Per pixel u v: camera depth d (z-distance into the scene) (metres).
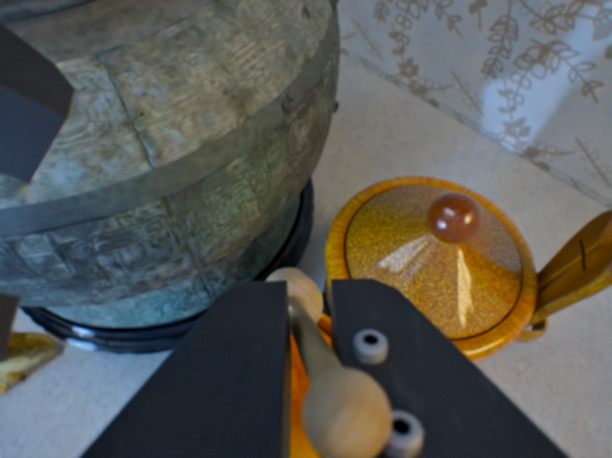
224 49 0.182
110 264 0.209
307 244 0.448
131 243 0.202
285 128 0.220
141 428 0.062
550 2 0.392
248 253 0.345
